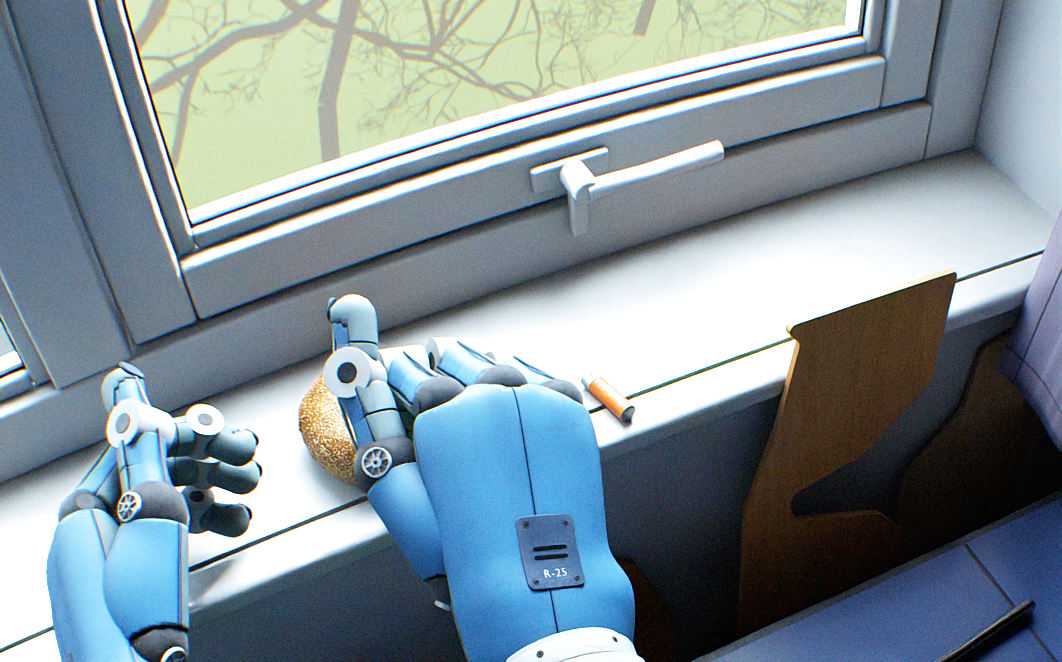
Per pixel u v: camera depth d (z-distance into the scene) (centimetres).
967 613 92.8
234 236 75.5
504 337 86.0
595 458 63.4
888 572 95.3
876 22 87.9
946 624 92.2
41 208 63.5
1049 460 125.4
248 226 75.2
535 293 88.9
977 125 100.5
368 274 81.4
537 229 86.0
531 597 59.0
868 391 89.1
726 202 93.3
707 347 85.5
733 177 91.5
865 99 92.5
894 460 108.3
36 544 74.2
